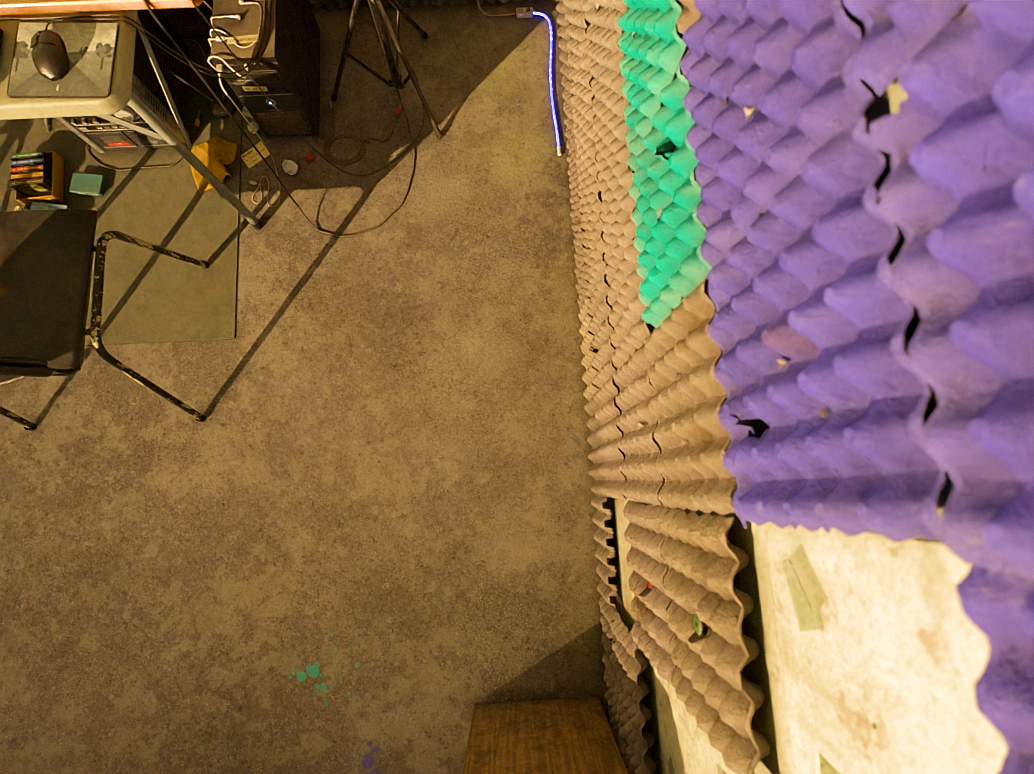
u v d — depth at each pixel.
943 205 0.320
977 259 0.277
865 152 0.373
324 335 1.798
